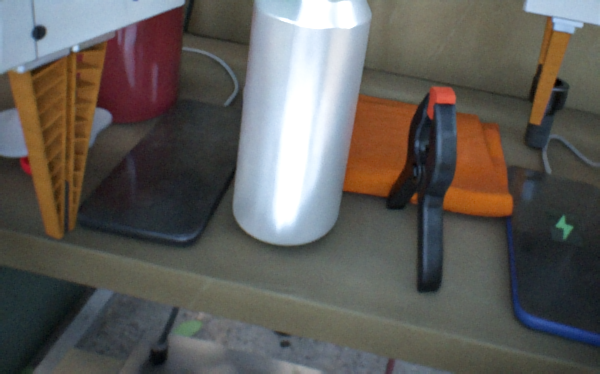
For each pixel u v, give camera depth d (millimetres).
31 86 262
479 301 319
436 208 322
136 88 427
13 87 266
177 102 458
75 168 311
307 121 304
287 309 303
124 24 276
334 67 299
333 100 306
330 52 294
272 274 315
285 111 302
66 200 305
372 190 387
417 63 593
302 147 308
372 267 331
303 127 305
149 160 380
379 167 422
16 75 261
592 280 337
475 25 573
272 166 313
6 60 217
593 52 565
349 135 330
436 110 315
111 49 413
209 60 562
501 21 569
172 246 323
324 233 338
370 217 374
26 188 349
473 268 343
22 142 343
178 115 439
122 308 1134
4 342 919
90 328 956
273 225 323
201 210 342
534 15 562
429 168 317
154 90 437
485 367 297
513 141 501
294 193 317
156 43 426
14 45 219
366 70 597
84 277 316
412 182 350
